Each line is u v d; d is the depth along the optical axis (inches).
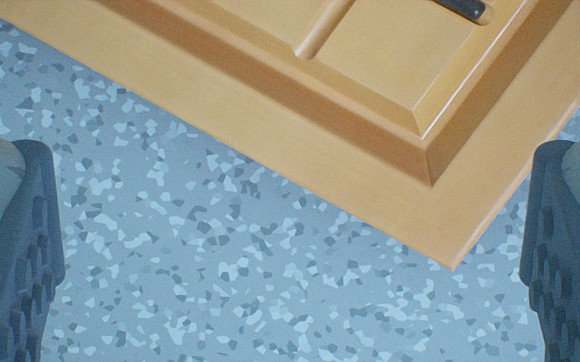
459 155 14.68
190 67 15.04
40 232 5.16
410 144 15.00
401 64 14.74
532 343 15.32
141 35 15.10
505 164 14.61
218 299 15.77
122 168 15.89
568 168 5.05
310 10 14.86
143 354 15.89
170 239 15.83
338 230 15.58
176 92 15.06
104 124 15.91
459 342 15.42
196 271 15.79
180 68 15.05
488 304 15.37
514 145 14.60
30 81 16.01
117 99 15.88
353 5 14.80
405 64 14.73
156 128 15.83
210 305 15.78
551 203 5.06
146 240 15.86
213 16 15.18
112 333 15.93
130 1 15.28
